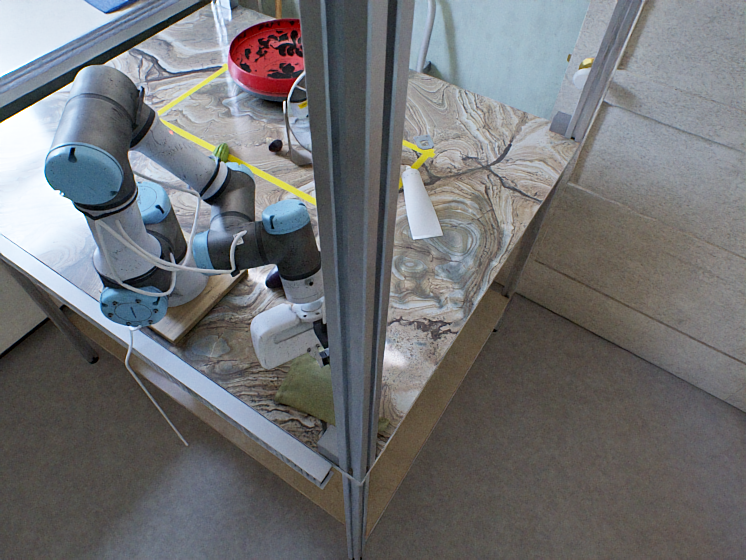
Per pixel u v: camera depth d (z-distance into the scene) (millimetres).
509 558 1511
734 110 1193
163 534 1538
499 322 1900
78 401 1780
